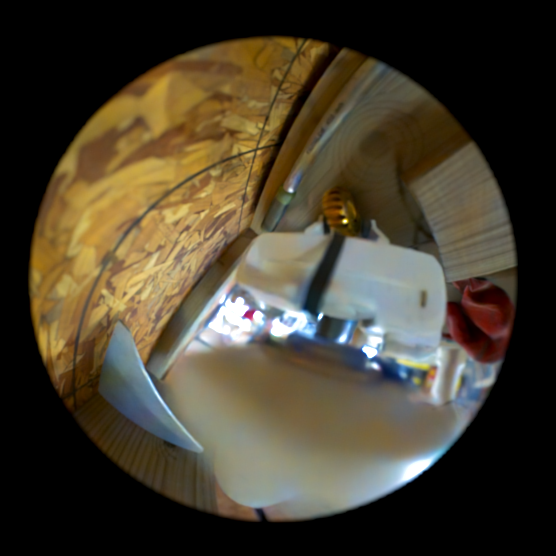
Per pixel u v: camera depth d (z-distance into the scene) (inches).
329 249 3.44
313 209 6.73
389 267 2.70
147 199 2.09
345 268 3.25
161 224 3.34
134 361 2.85
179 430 2.58
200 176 3.27
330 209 4.20
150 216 2.62
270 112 2.23
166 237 4.08
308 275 3.70
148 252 3.51
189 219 4.73
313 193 5.78
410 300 2.14
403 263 2.53
